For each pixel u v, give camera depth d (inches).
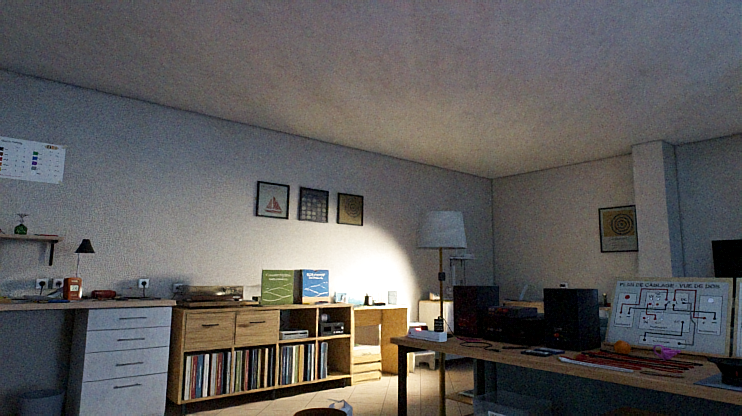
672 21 104.86
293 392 166.23
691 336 71.41
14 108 134.08
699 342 70.22
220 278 167.04
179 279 158.09
